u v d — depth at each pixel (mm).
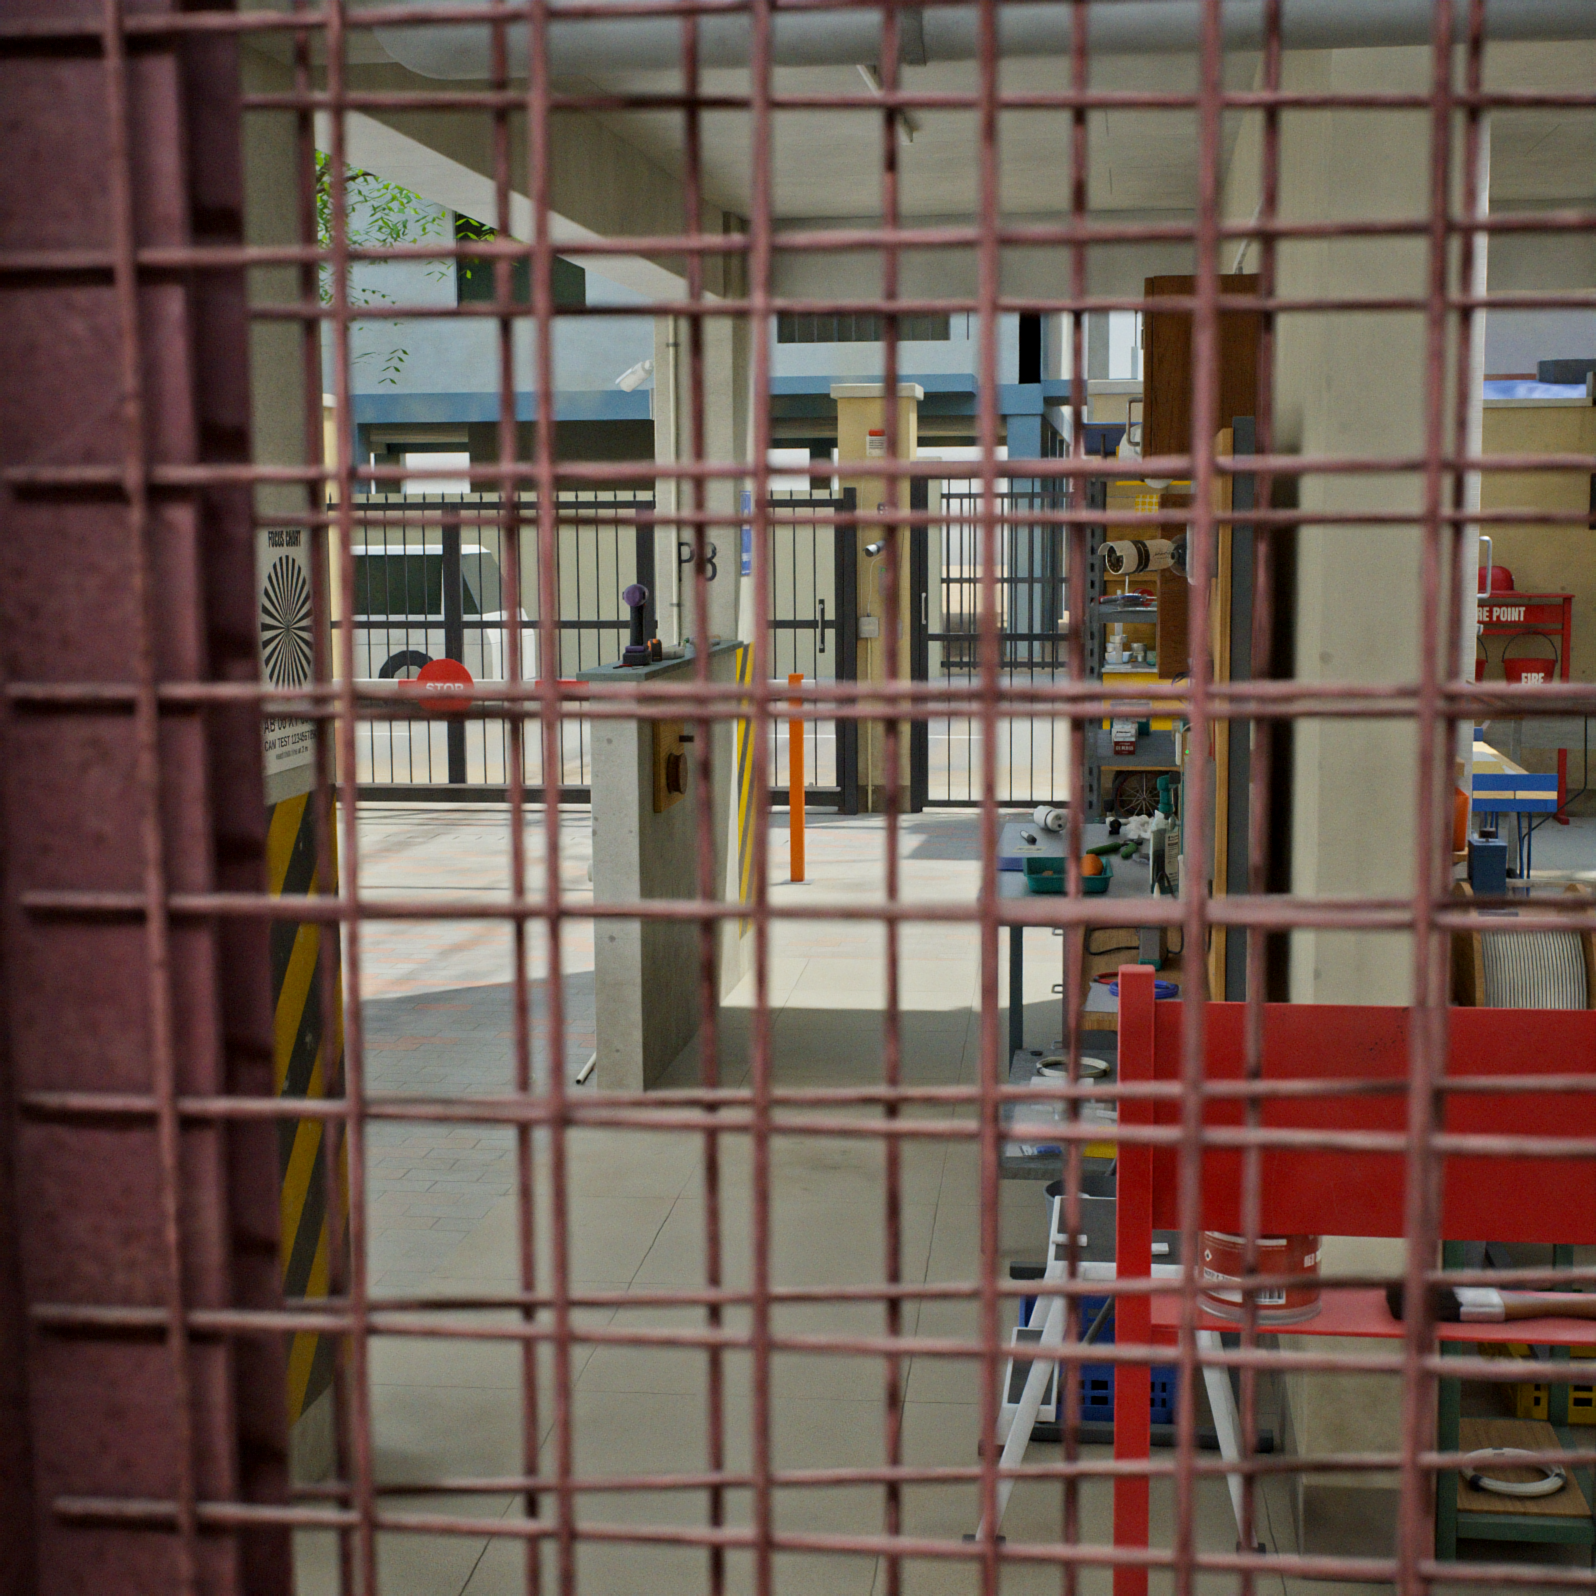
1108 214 8120
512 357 411
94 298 381
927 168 7091
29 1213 402
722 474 367
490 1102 424
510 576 415
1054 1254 3754
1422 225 347
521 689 376
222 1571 406
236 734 410
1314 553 3607
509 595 415
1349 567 3463
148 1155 398
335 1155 426
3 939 395
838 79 5630
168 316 380
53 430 385
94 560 386
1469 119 411
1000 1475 434
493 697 377
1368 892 3517
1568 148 6796
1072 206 411
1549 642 12609
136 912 393
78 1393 405
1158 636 5267
